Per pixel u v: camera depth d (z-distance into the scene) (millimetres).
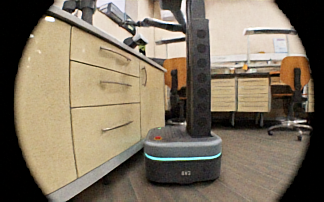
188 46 851
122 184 704
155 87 1273
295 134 1437
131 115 884
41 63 373
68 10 674
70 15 433
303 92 1478
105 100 661
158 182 728
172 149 664
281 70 1337
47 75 395
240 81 1756
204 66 751
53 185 393
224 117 2313
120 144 773
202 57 749
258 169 795
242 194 585
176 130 930
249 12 2152
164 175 670
